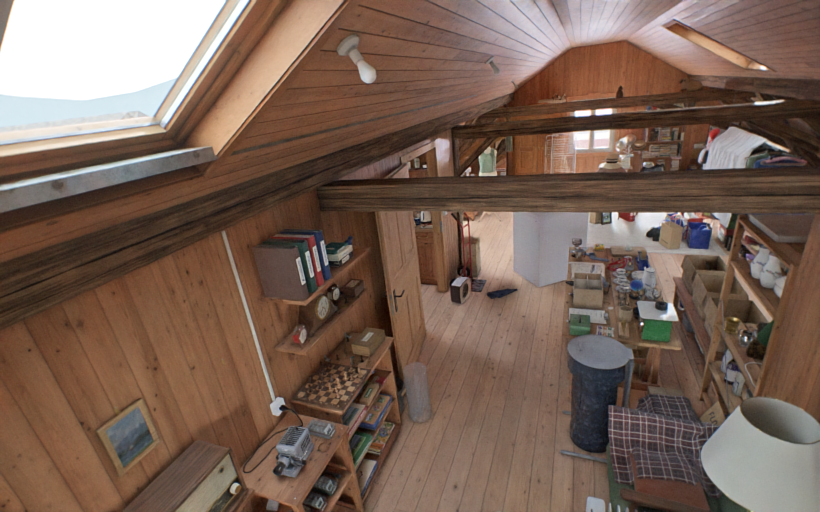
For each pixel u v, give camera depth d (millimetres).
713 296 3593
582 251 4428
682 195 1967
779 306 2203
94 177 1147
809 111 4157
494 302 5306
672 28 5389
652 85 9258
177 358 1811
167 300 1752
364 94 2069
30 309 1271
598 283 3638
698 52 5916
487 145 5503
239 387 2164
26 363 1305
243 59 1312
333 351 3021
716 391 3314
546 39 4959
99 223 1399
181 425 1847
